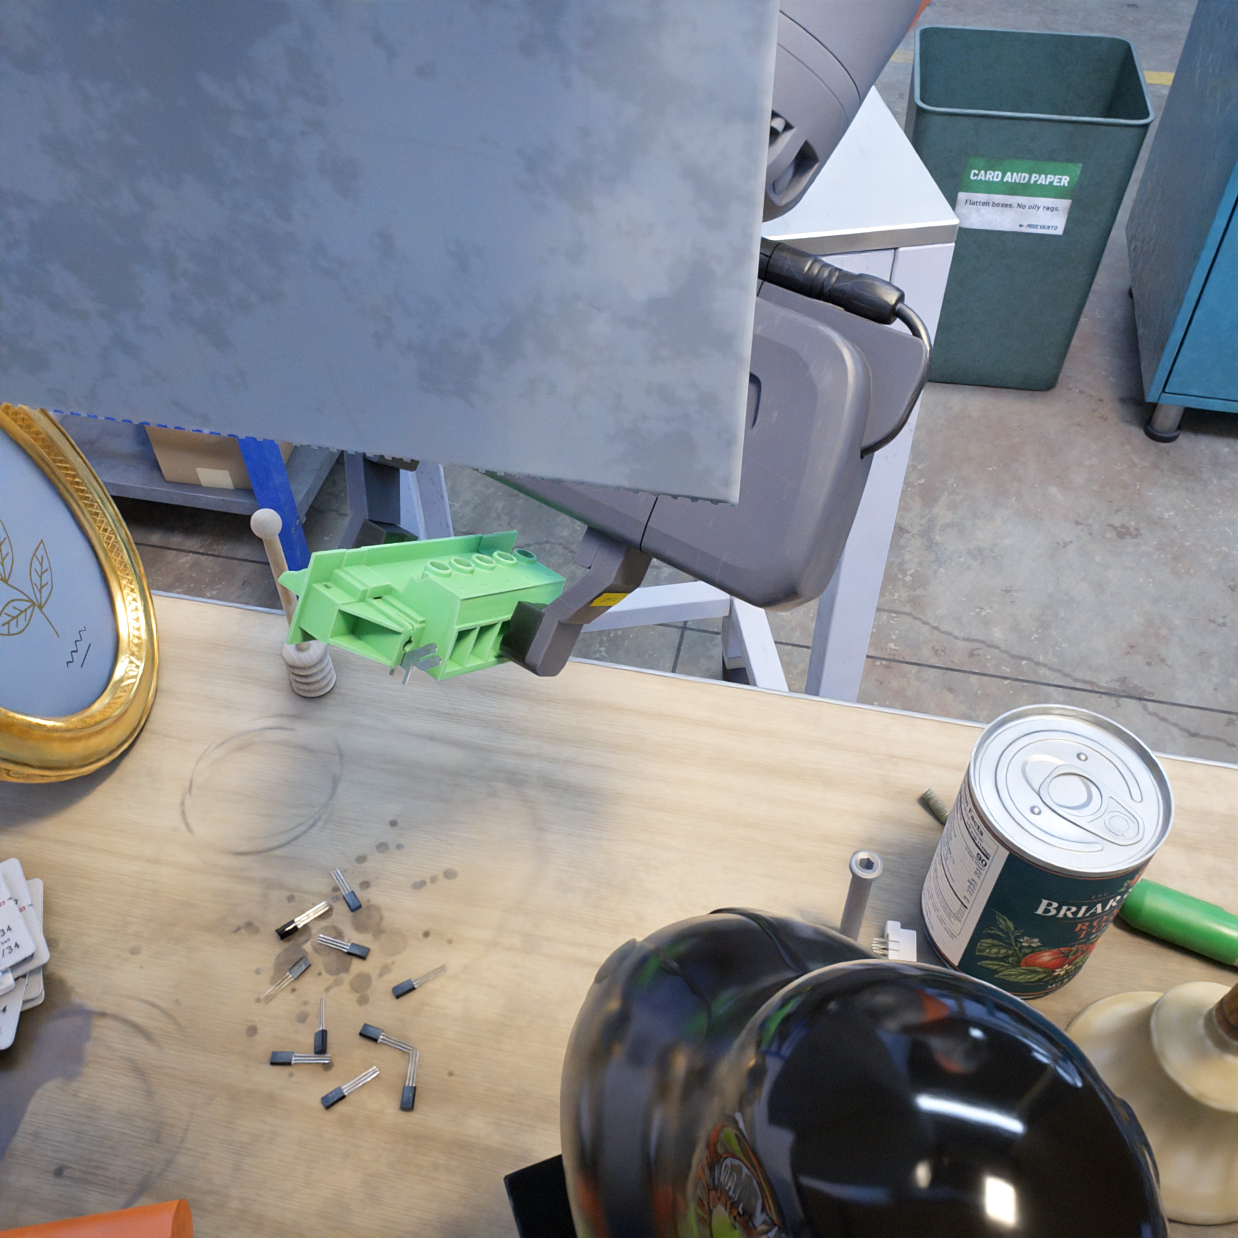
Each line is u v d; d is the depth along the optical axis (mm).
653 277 161
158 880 507
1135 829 405
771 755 547
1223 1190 410
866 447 318
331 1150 433
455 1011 468
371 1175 428
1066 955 440
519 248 162
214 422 198
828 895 500
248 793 536
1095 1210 117
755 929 201
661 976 195
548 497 338
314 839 520
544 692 573
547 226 159
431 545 368
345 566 338
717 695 571
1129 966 478
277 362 186
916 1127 121
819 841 517
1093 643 1746
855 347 317
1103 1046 436
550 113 147
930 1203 116
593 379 175
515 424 185
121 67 155
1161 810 411
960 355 2108
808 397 309
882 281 318
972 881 431
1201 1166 408
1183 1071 395
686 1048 175
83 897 502
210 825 525
